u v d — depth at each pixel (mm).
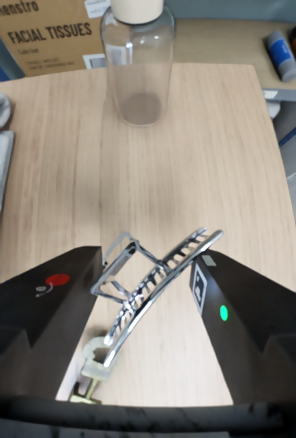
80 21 391
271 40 552
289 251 171
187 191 183
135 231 177
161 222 178
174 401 150
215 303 67
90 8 366
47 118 203
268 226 175
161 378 154
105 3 358
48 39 426
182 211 180
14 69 561
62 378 51
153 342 160
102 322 164
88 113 202
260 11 602
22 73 605
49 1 347
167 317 163
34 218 182
